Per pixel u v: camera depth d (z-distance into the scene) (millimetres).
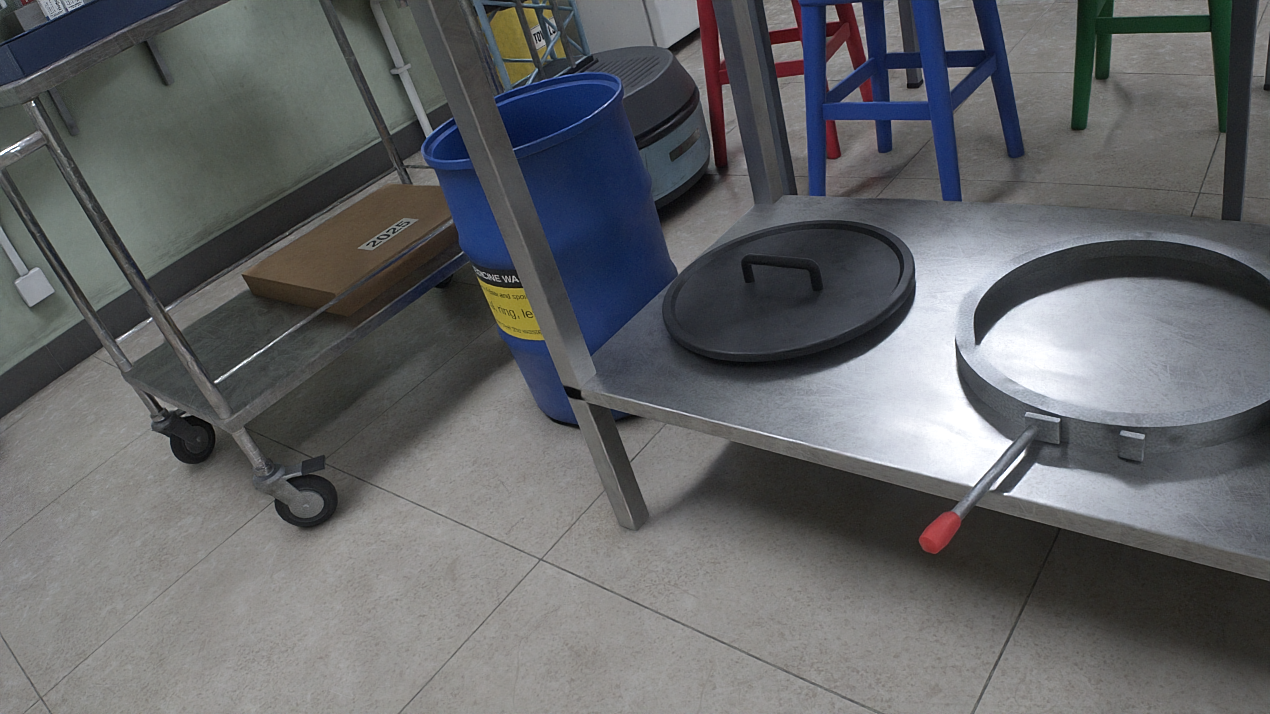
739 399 952
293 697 1145
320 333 1465
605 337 1321
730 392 967
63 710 1244
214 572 1423
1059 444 764
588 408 1085
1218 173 1522
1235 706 771
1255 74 1801
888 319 994
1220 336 810
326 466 1590
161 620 1359
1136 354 827
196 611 1353
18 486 1904
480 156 905
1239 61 1183
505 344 1774
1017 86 2085
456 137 1377
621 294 1303
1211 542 634
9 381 2279
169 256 2569
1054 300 933
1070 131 1816
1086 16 1675
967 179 1772
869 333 983
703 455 1304
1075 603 924
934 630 951
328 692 1135
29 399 2320
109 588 1472
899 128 2079
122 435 1949
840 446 844
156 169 2494
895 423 848
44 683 1309
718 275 1159
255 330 1559
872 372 923
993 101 2051
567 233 1225
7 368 2273
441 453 1515
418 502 1417
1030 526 1026
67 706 1250
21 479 1929
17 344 2284
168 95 2478
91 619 1414
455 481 1435
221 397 1294
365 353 1927
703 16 2009
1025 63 2191
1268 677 782
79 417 2109
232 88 2619
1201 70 1888
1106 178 1619
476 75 865
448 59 842
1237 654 812
